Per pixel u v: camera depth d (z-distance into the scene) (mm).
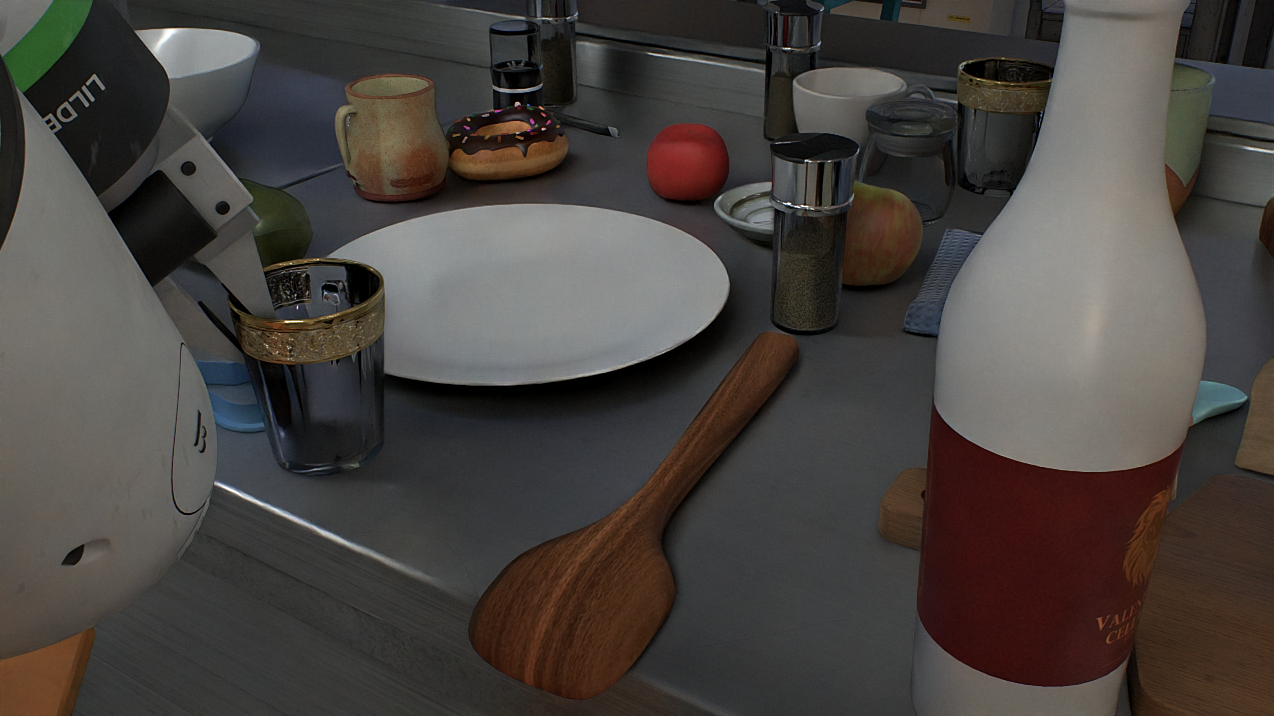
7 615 307
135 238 515
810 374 725
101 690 860
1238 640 493
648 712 510
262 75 1307
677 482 600
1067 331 372
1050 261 375
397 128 949
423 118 958
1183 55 3339
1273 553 542
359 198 986
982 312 389
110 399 289
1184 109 850
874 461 643
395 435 670
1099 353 371
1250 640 493
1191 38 3220
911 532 572
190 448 345
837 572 562
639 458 647
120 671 830
